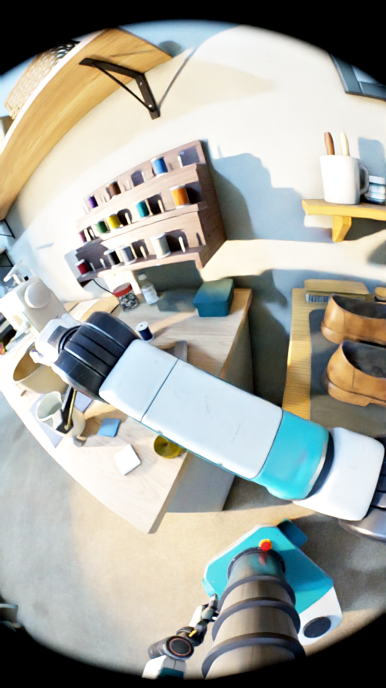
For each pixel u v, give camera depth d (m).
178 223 0.351
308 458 0.109
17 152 0.269
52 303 0.559
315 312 0.379
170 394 0.137
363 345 0.214
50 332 0.254
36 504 0.883
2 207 0.560
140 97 0.227
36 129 0.223
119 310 0.704
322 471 0.105
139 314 0.629
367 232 0.290
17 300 0.466
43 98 0.125
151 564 0.583
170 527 0.712
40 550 0.633
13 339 0.905
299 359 0.317
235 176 0.342
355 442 0.105
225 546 0.594
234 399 0.135
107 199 0.482
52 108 0.176
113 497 0.244
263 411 0.130
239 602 0.144
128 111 0.263
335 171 0.194
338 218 0.270
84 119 0.285
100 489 0.257
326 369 0.253
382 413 0.193
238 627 0.084
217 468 0.505
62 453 0.323
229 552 0.448
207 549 0.601
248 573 0.251
